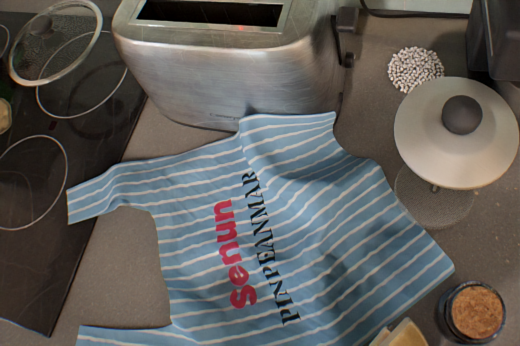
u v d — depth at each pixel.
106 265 0.451
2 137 0.584
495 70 0.406
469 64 0.547
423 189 0.477
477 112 0.297
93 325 0.405
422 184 0.481
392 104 0.559
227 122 0.525
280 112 0.480
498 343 0.356
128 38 0.437
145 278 0.439
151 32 0.437
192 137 0.561
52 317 0.407
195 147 0.550
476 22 0.510
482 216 0.445
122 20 0.456
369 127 0.541
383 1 0.657
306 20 0.422
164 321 0.405
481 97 0.327
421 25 0.642
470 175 0.293
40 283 0.434
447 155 0.300
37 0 0.812
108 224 0.487
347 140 0.533
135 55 0.447
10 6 0.813
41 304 0.417
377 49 0.623
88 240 0.471
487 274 0.402
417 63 0.581
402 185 0.484
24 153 0.561
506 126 0.312
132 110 0.594
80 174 0.531
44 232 0.477
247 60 0.413
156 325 0.403
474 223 0.441
